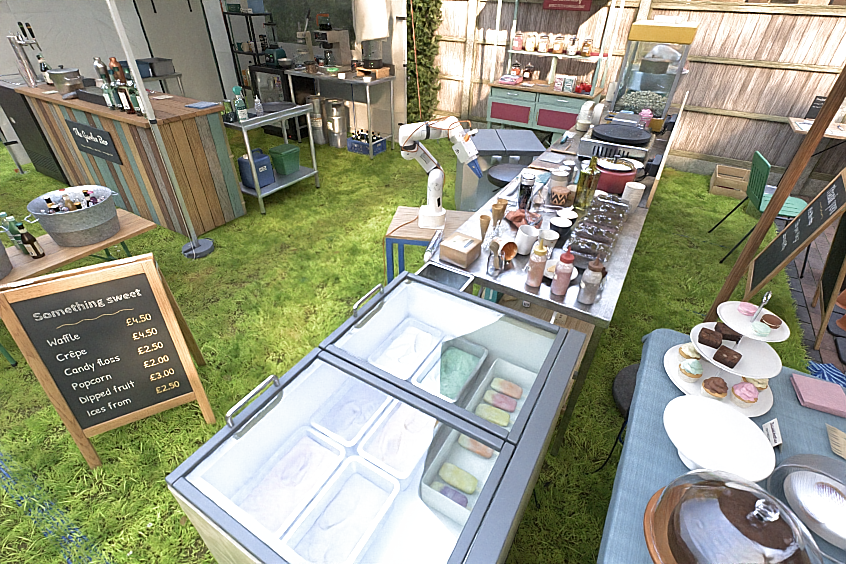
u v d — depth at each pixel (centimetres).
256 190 360.0
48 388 159.4
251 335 247.4
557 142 293.5
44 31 427.3
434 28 532.0
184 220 323.2
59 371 159.8
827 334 259.7
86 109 306.5
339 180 442.2
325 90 560.0
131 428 192.8
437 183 207.7
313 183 437.9
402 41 466.9
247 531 76.9
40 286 148.1
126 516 162.7
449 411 100.1
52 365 158.1
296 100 526.9
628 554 89.0
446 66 571.4
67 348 158.6
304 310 267.7
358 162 485.0
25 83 361.6
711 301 285.0
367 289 285.1
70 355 159.9
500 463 89.0
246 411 98.3
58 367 159.2
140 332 169.2
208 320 254.5
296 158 404.4
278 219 365.7
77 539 155.2
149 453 181.9
